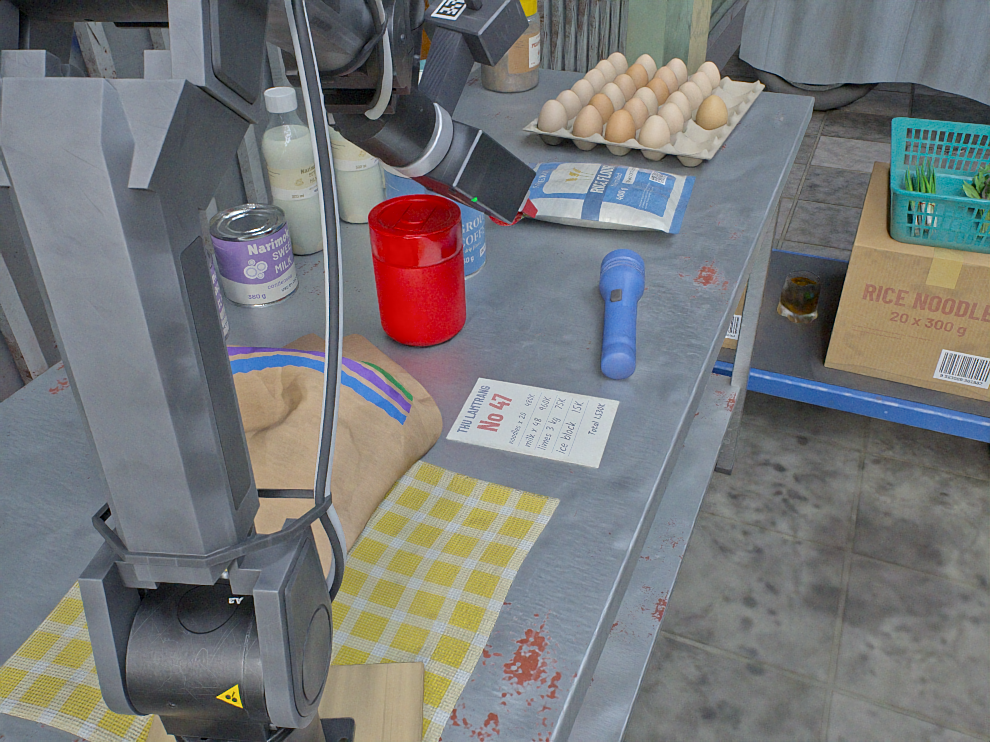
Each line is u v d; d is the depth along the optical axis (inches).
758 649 55.60
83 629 21.74
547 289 34.72
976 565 60.68
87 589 13.27
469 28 24.37
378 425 25.20
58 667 20.84
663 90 48.48
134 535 12.60
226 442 12.39
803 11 123.84
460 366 30.58
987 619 57.03
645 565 50.34
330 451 13.96
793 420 74.08
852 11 120.03
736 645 55.89
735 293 34.18
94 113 9.52
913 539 62.71
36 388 30.22
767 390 69.01
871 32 118.11
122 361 11.01
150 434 11.58
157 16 10.76
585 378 29.80
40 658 21.06
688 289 34.42
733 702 52.62
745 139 47.05
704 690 53.34
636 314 31.45
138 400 11.30
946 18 112.30
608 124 44.81
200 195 11.10
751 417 74.57
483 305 33.87
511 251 37.41
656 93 48.47
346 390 25.16
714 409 61.85
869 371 67.54
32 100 9.60
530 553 23.43
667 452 26.59
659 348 31.14
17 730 19.58
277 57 47.83
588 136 45.42
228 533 12.77
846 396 66.42
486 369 30.39
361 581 22.76
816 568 60.79
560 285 34.95
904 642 55.77
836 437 72.12
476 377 30.02
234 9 10.36
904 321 64.11
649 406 28.45
